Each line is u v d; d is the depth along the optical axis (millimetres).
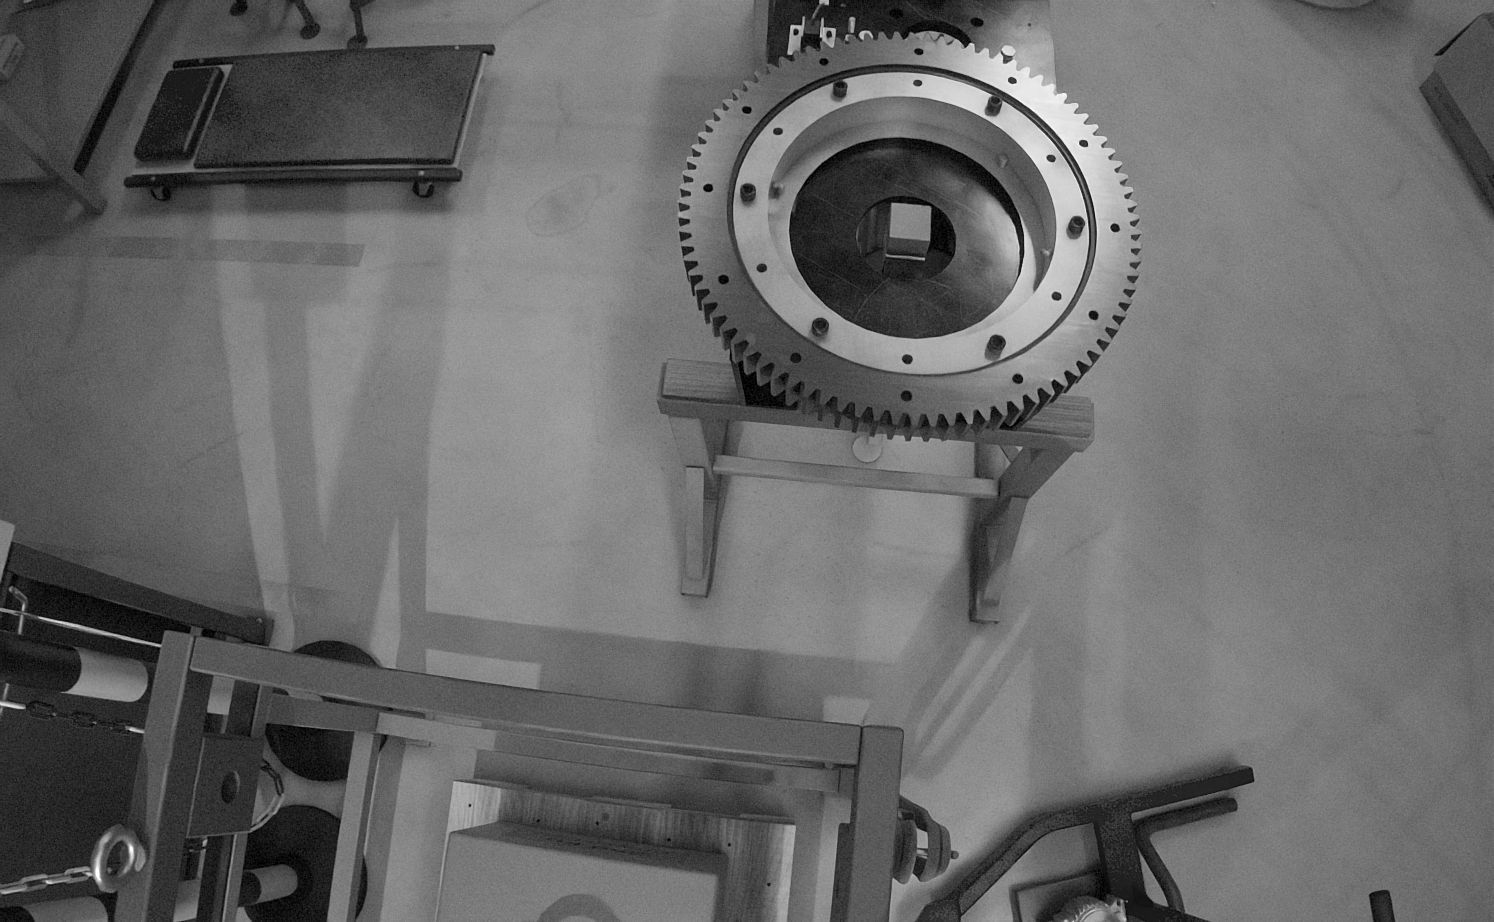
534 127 2148
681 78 2190
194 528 1830
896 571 1796
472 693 907
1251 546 1802
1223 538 1808
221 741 979
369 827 1637
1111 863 1531
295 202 2093
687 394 1283
